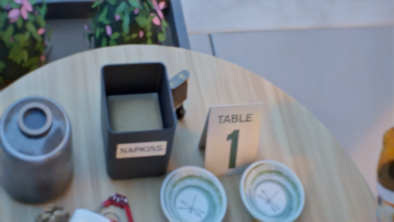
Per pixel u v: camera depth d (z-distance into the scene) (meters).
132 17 1.726
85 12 1.910
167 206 1.175
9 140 1.123
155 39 1.774
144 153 1.175
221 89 1.338
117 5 1.734
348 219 1.225
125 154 1.168
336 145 1.304
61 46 1.865
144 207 1.186
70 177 1.181
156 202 1.194
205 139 1.251
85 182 1.197
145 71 1.228
